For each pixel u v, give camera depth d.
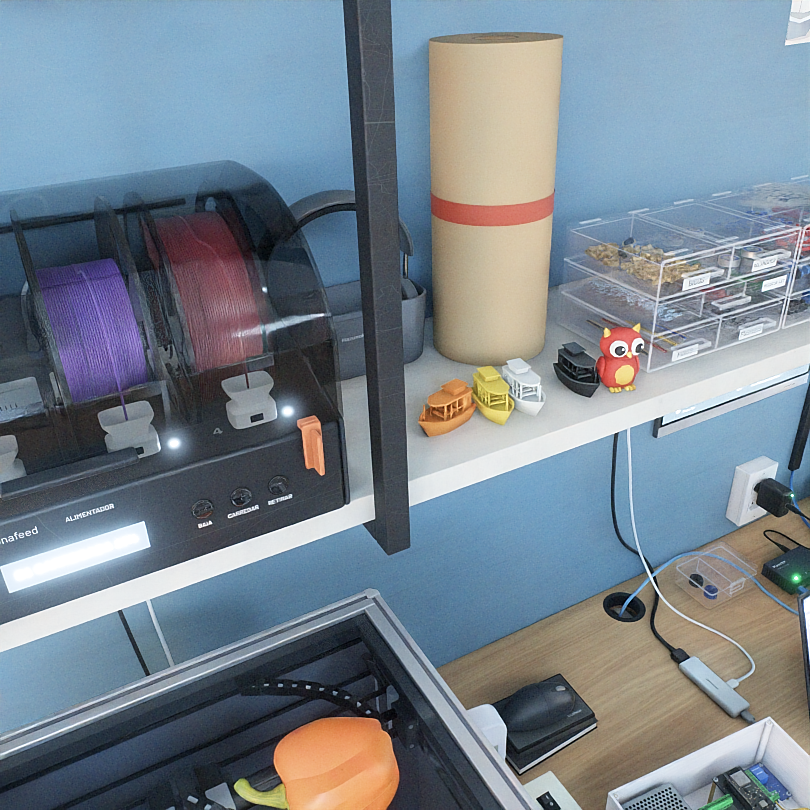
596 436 0.734
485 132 0.703
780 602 1.331
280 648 0.692
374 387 0.564
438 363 0.830
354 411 0.747
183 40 0.686
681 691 1.183
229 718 0.716
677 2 0.922
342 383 0.798
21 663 0.874
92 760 0.659
